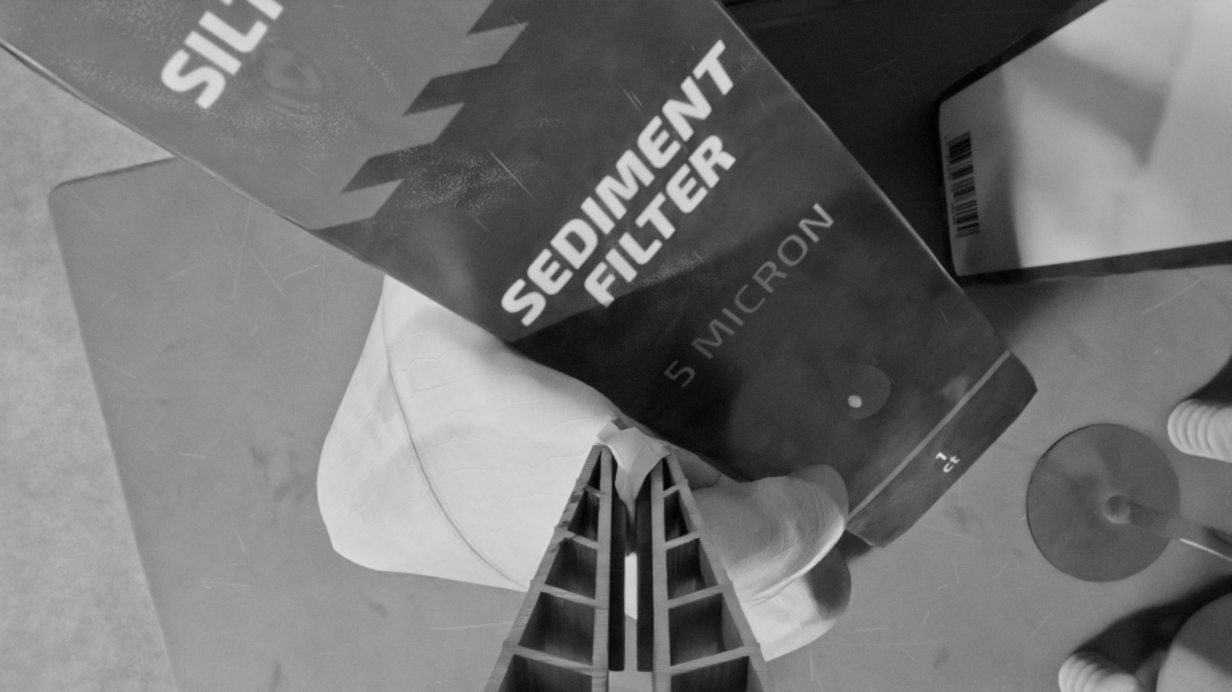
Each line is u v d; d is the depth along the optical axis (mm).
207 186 322
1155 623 347
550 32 142
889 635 341
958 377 251
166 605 326
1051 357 341
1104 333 342
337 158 138
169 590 326
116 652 1062
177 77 122
